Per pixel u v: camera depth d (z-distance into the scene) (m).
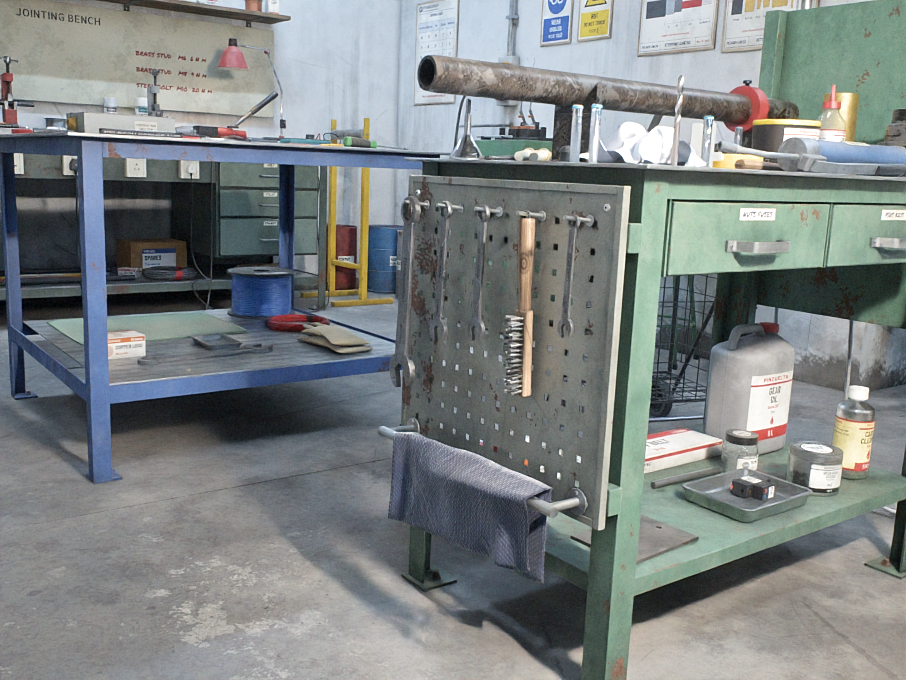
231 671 1.442
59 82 4.683
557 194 1.313
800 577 1.869
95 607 1.628
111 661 1.456
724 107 1.867
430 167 1.627
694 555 1.470
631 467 1.317
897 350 3.651
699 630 1.633
